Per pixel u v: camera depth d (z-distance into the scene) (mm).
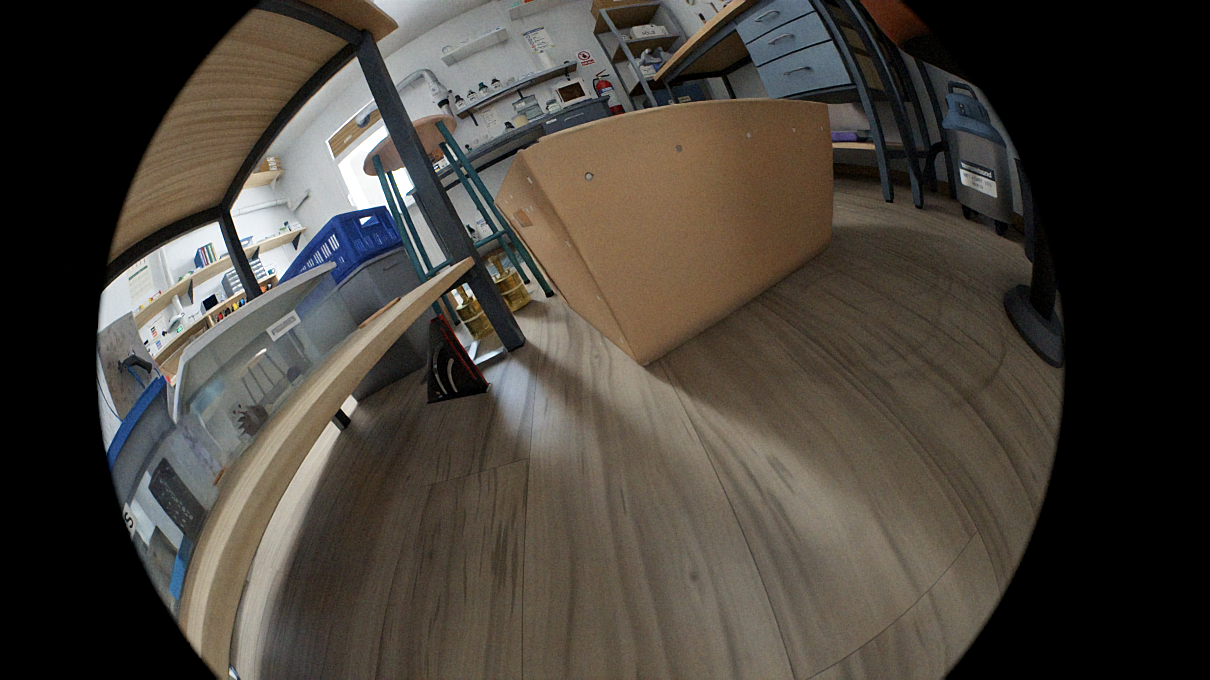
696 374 357
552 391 456
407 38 1332
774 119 273
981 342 125
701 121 253
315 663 126
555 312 730
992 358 102
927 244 303
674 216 308
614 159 252
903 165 579
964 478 82
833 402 231
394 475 435
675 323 390
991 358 103
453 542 283
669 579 182
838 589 109
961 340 155
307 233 2312
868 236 429
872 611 78
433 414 558
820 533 151
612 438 331
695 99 1711
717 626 136
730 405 296
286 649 128
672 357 405
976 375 117
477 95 1926
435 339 498
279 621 178
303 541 356
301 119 1422
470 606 209
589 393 416
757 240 372
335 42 195
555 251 397
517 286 853
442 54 1599
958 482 86
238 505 72
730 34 649
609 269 314
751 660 103
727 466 242
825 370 264
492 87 1831
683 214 310
